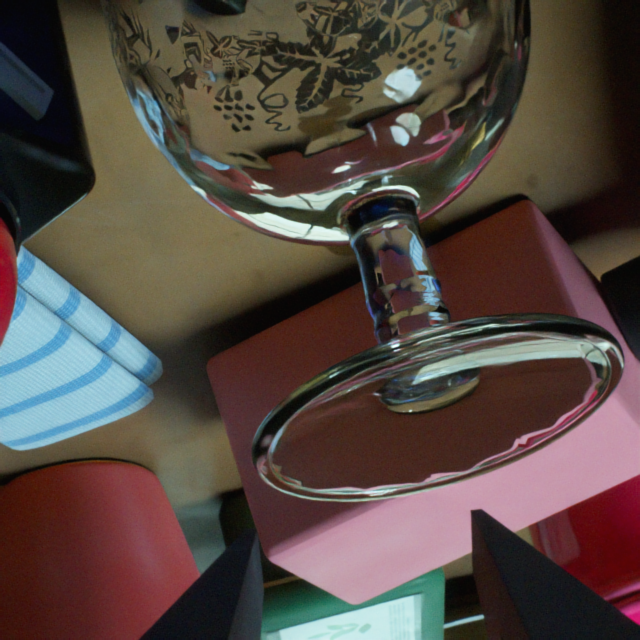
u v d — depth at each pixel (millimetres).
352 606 753
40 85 409
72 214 555
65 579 676
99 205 554
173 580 693
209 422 710
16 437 636
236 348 634
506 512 632
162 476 745
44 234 561
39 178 406
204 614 230
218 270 607
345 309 622
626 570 764
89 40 482
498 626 240
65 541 686
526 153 590
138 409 644
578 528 782
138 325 627
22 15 421
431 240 623
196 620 228
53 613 669
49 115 410
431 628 808
